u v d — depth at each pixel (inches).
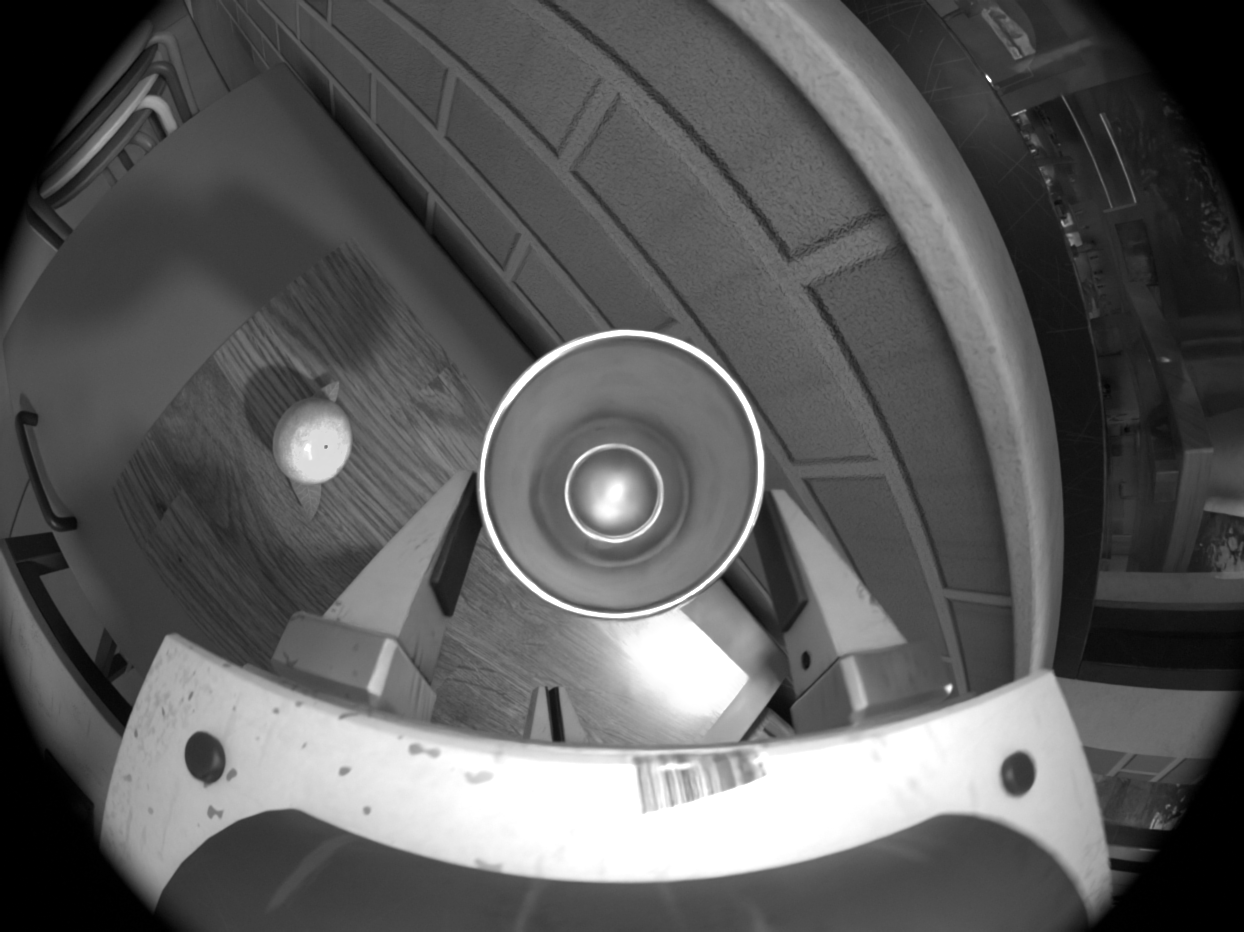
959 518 6.31
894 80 2.89
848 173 3.91
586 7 3.71
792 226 5.06
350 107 9.23
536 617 11.97
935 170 2.70
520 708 11.48
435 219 11.74
